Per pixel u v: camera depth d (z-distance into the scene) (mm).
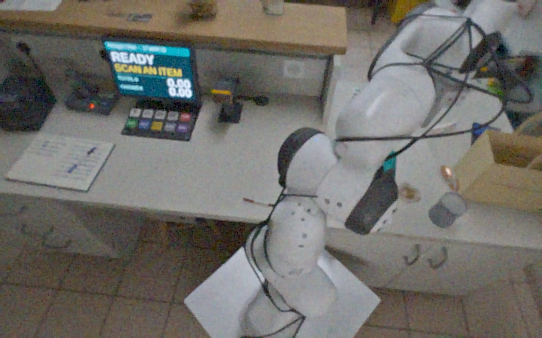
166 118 1244
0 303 1549
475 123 1299
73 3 1176
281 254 538
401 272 1342
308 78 1288
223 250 1742
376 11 3064
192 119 1247
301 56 1217
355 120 447
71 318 1518
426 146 1237
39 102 1219
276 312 894
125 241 1628
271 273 706
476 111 1364
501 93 1706
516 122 1824
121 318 1525
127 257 1666
